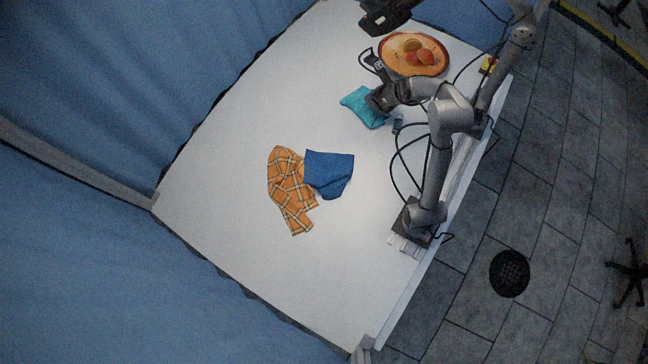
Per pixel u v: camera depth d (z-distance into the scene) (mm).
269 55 1122
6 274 155
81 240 369
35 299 177
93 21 421
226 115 1045
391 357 1563
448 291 1657
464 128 498
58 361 146
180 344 354
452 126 488
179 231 929
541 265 1682
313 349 711
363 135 1012
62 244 313
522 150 1890
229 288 797
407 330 1603
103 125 638
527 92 2029
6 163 285
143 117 772
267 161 991
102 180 671
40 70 353
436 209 760
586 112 2000
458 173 956
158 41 651
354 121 1027
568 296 1621
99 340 222
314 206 946
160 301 440
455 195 957
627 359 1458
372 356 1566
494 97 1060
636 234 1716
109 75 565
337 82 1074
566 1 2476
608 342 1513
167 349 317
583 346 1522
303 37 1146
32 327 143
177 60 771
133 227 664
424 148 998
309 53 1118
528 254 1703
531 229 1744
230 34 918
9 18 194
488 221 1765
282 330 735
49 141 465
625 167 1868
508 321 1599
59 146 503
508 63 664
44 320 164
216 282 748
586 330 1551
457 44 1135
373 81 1074
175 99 860
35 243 250
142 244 605
